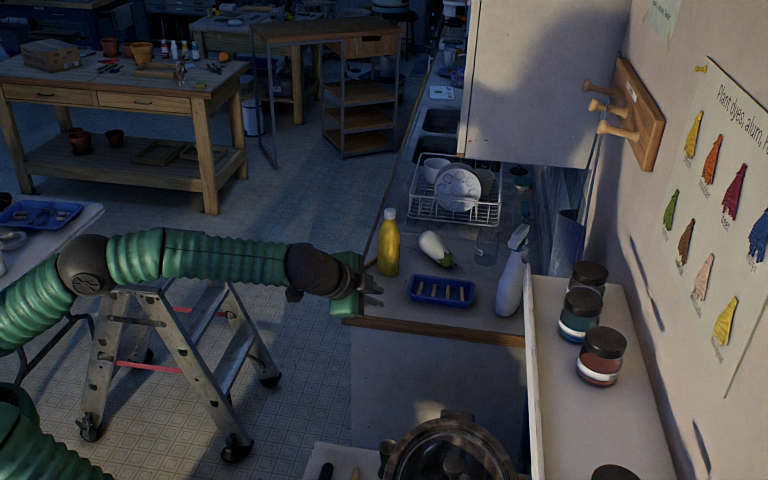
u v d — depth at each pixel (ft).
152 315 7.200
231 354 8.501
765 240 1.985
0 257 7.367
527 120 4.835
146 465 8.081
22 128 17.916
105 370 7.808
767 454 1.877
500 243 7.187
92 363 7.780
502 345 5.856
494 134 4.939
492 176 8.122
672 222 2.920
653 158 3.325
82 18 18.921
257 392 9.227
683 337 2.658
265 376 9.222
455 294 6.308
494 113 4.854
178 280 11.631
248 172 15.703
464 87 4.799
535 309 3.371
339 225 13.509
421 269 6.708
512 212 7.861
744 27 2.386
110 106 12.890
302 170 15.869
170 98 12.554
